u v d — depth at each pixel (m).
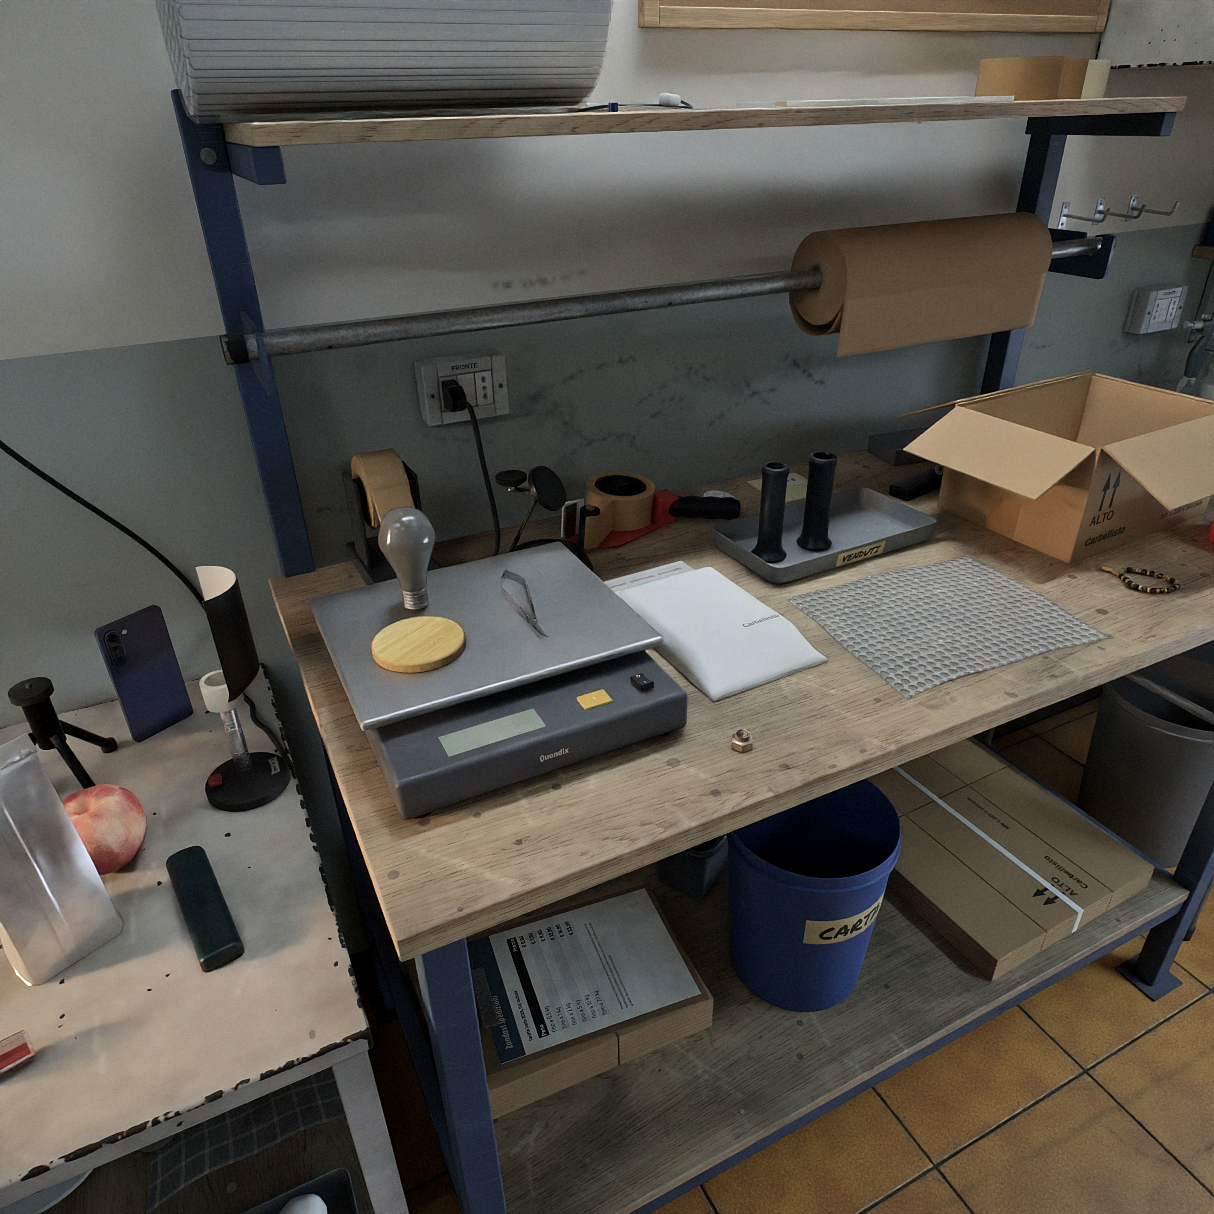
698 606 1.000
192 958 0.810
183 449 1.078
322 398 1.125
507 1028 1.215
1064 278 1.625
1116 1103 1.424
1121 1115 1.407
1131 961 1.650
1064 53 1.403
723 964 1.377
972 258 1.213
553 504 1.073
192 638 1.188
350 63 0.797
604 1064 1.219
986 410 1.251
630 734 0.806
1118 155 1.550
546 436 1.292
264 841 0.938
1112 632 0.983
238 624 0.896
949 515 1.269
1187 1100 1.425
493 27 0.822
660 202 1.211
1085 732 2.254
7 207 0.901
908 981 1.343
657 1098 1.194
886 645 0.970
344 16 0.765
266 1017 0.755
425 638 0.847
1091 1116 1.407
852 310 1.162
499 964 1.306
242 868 0.905
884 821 1.275
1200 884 1.473
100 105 0.898
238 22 0.735
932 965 1.367
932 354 1.562
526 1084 1.167
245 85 0.782
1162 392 1.258
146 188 0.946
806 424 1.504
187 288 1.004
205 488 1.110
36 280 0.939
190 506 1.111
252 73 0.772
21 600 1.072
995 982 1.338
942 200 1.423
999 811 1.591
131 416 1.037
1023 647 0.961
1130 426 1.309
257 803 0.979
